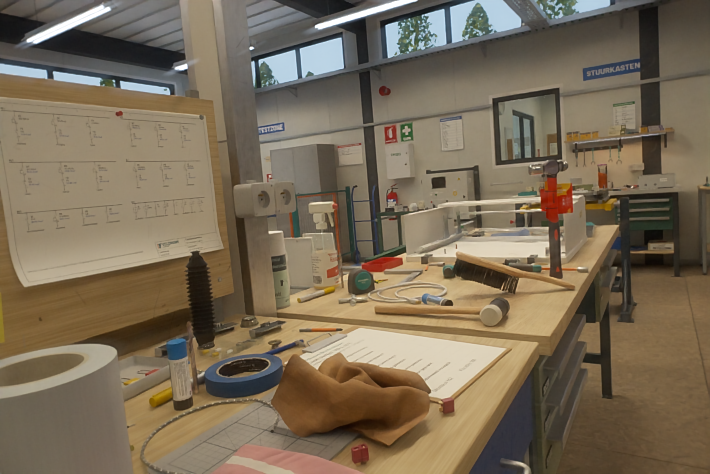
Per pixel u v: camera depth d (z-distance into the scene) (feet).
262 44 26.163
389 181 23.237
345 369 1.994
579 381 4.270
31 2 18.934
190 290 3.034
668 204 15.692
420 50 20.659
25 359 1.508
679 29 16.713
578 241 5.967
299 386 1.890
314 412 1.850
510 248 6.017
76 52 22.252
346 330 3.176
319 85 24.608
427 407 1.879
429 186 20.816
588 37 18.162
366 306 4.057
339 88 24.022
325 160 23.966
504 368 2.373
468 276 4.034
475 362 2.448
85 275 2.712
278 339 3.000
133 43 24.706
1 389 1.267
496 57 19.967
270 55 26.122
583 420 7.439
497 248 6.103
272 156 24.880
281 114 26.094
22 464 1.231
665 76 17.027
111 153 2.931
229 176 3.805
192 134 3.445
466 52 20.575
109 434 1.390
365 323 3.674
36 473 1.244
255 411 2.108
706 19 16.301
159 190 3.206
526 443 2.466
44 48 21.333
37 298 2.574
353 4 22.151
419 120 22.056
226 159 3.799
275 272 4.177
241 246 3.838
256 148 3.907
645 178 16.058
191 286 3.021
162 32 23.554
